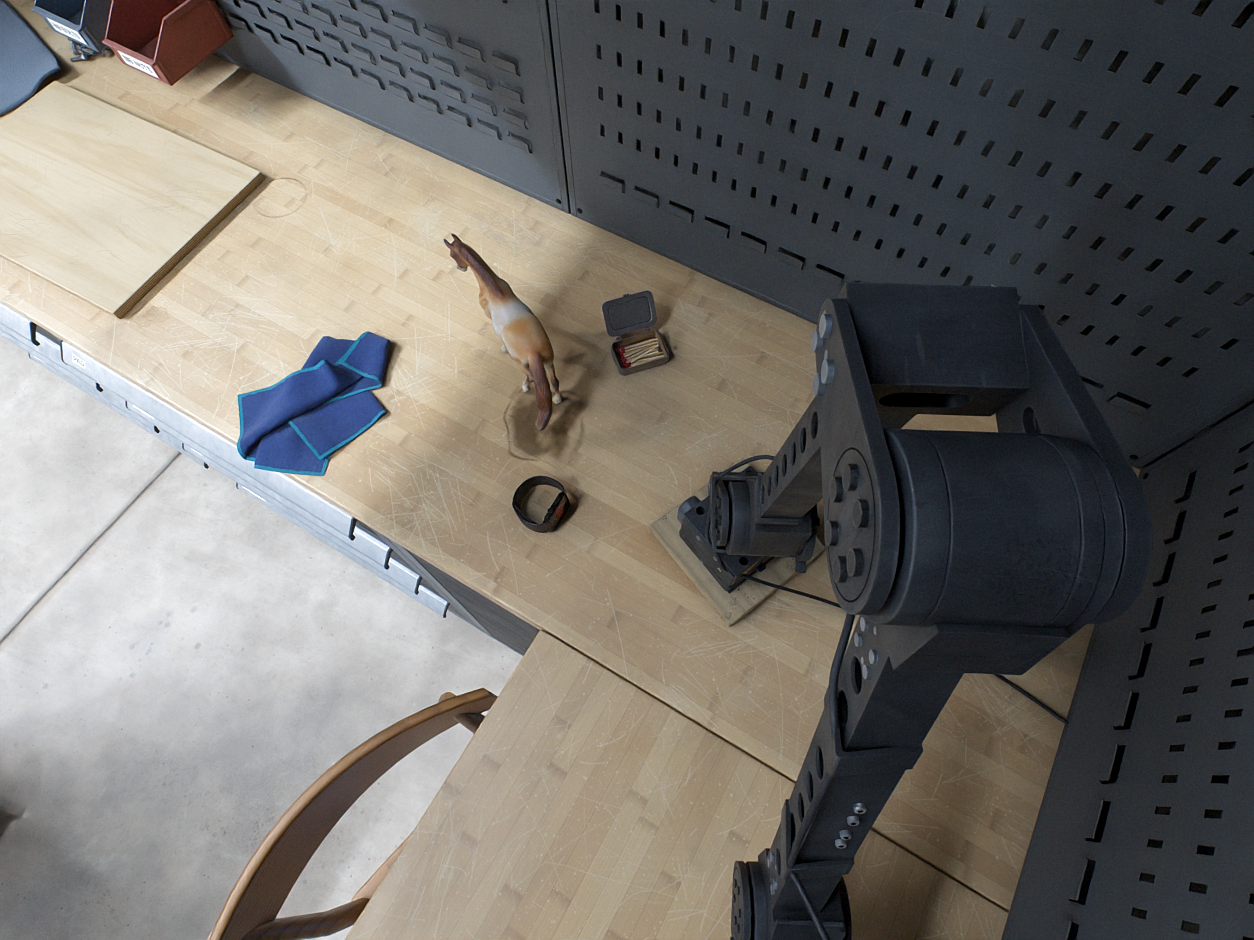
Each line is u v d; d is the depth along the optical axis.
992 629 0.218
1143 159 0.556
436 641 1.684
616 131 0.827
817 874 0.396
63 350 1.073
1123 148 0.557
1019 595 0.207
